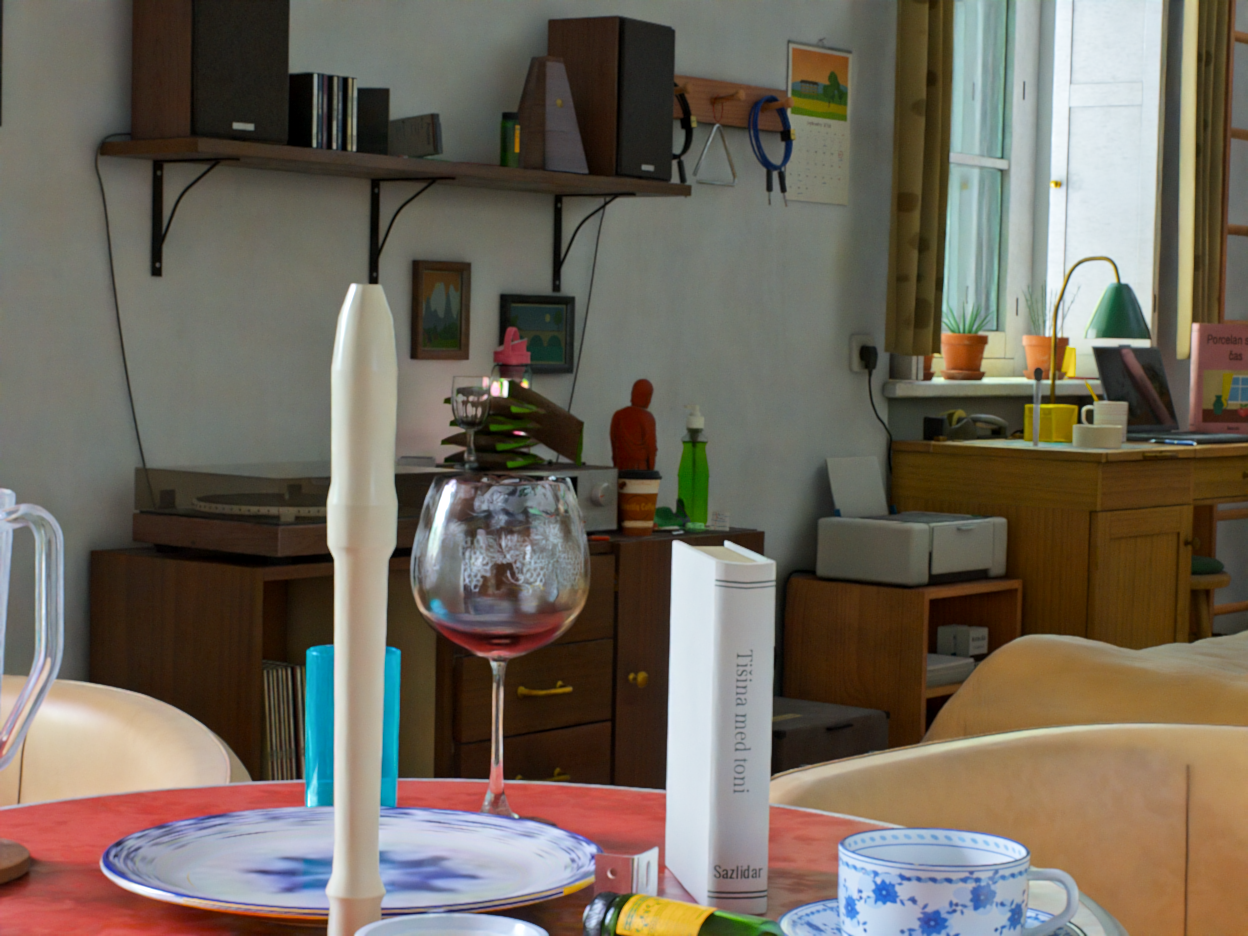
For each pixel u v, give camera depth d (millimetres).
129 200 4121
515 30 4818
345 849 1210
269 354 4375
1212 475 6019
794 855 1506
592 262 5029
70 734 2147
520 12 4826
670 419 5249
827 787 1897
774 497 5547
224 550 3939
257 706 3859
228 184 4283
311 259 4440
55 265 4013
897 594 5381
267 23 4039
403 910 1248
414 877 1373
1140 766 2076
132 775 2042
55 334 4020
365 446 1194
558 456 4963
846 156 5684
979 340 6226
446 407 4726
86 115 4045
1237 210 7209
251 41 4019
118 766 2080
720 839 1344
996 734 2085
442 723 4187
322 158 4125
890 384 5837
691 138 5163
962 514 5774
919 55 5632
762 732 1344
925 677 5358
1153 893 2070
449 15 4676
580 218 4994
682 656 1426
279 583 4393
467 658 4191
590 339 5037
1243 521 7345
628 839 1542
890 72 5810
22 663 4005
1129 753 2077
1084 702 3567
